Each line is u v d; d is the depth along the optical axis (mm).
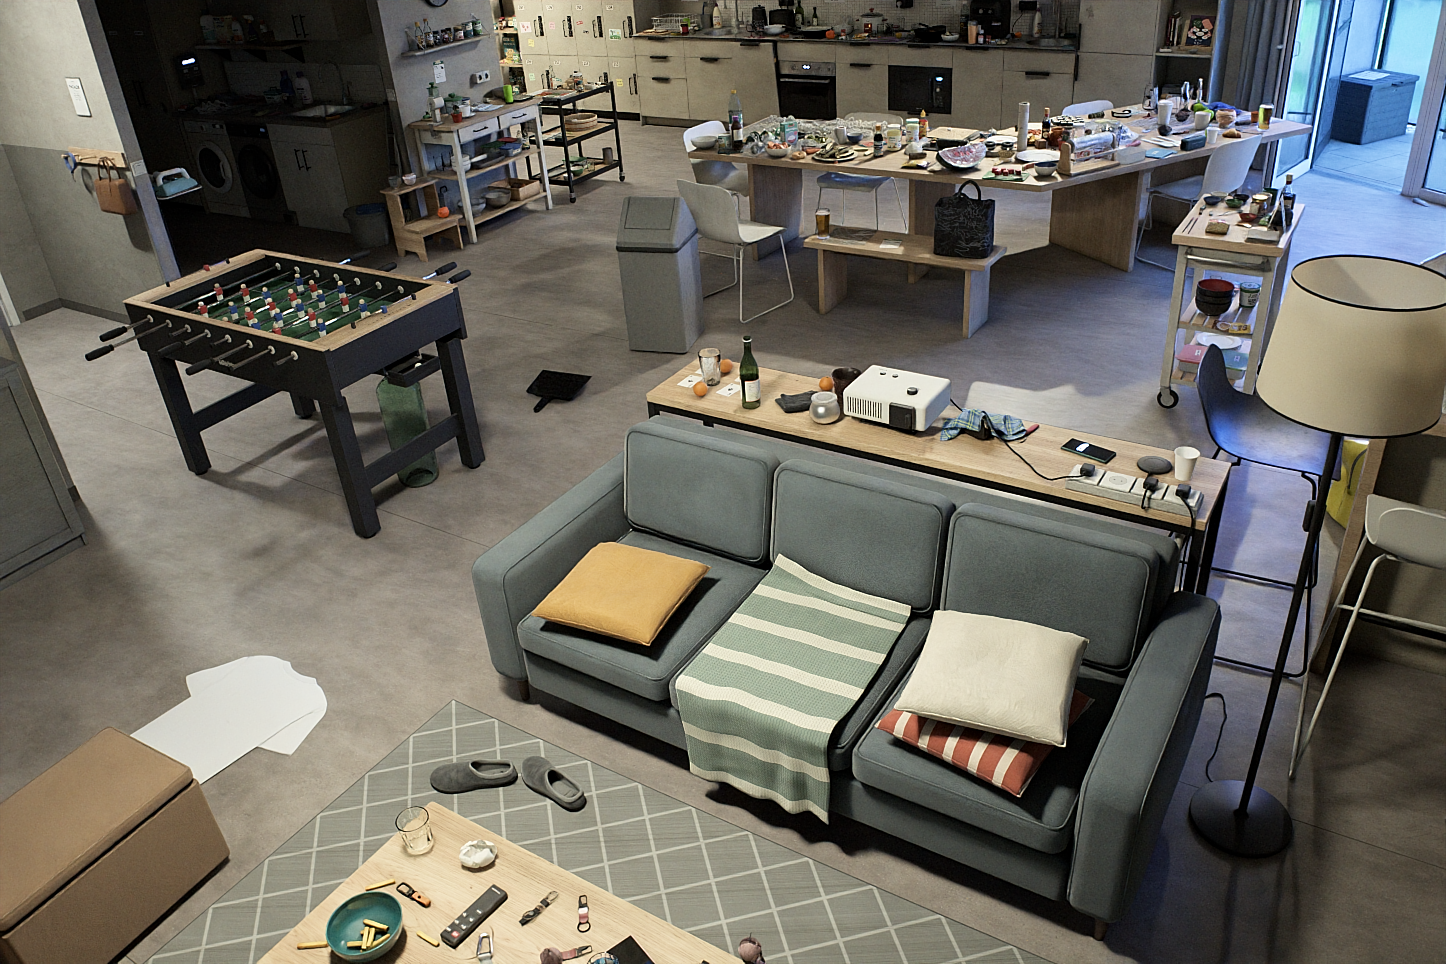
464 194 7963
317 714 3713
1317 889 2831
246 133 8672
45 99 6494
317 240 8547
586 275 7366
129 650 4099
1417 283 2309
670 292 5928
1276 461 3293
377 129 8436
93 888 2763
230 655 4034
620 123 11383
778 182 7361
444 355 4842
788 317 6481
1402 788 3098
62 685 3939
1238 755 3265
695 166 7400
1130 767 2474
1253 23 8092
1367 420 2199
